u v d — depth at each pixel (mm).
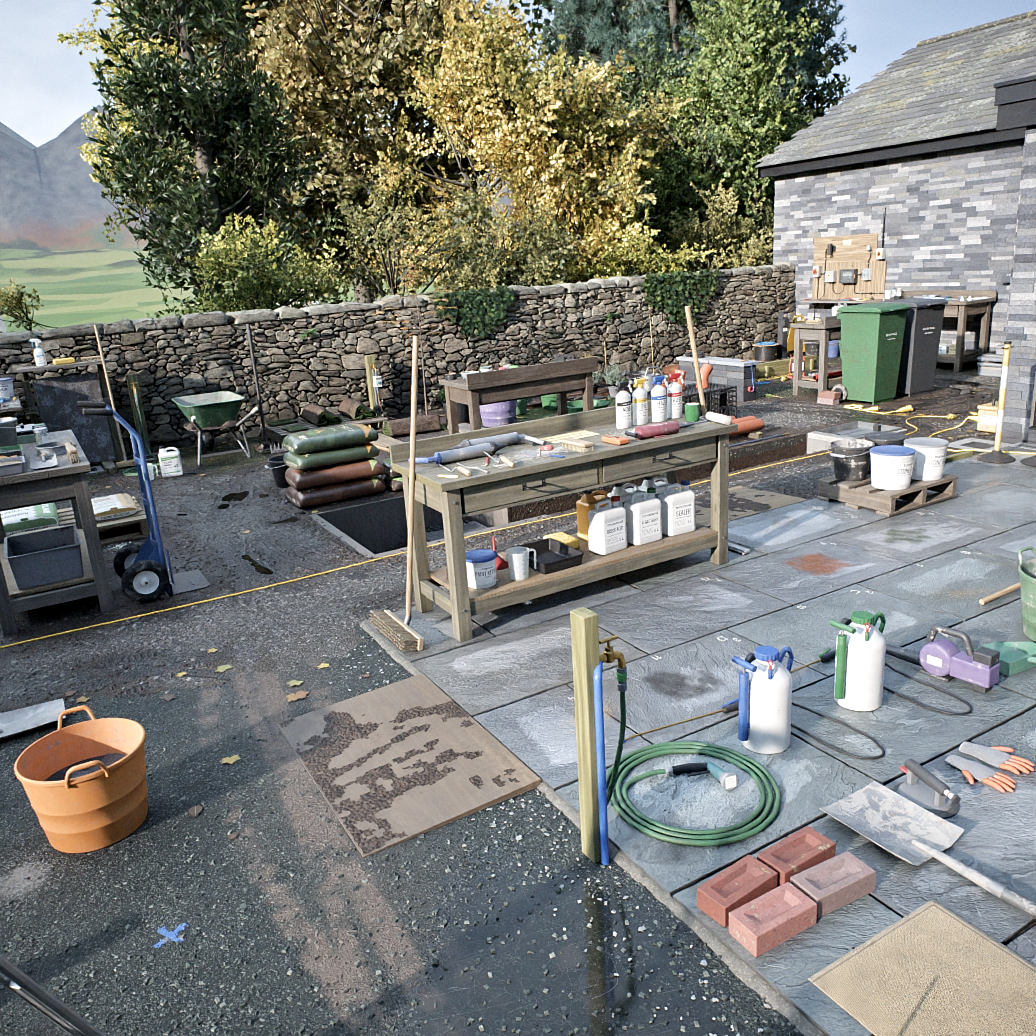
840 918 2305
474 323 11030
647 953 2265
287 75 19248
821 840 2508
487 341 11218
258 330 9756
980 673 3339
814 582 4555
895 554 4872
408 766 3157
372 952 2333
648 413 5067
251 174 15169
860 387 9319
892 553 4890
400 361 10655
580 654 2433
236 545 5940
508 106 14421
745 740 3058
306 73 20023
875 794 2756
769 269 13431
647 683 3616
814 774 2929
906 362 9483
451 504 3933
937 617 4045
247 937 2416
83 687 3990
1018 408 7165
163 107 14347
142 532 6253
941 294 11581
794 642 3891
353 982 2239
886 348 9116
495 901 2487
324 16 21022
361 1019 2127
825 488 5926
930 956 2160
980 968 2116
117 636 4542
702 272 12741
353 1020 2126
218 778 3192
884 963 2149
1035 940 2192
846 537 5202
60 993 2268
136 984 2281
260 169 15141
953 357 11020
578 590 4664
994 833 2586
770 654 3003
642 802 2843
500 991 2181
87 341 8941
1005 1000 2024
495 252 12971
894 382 9349
